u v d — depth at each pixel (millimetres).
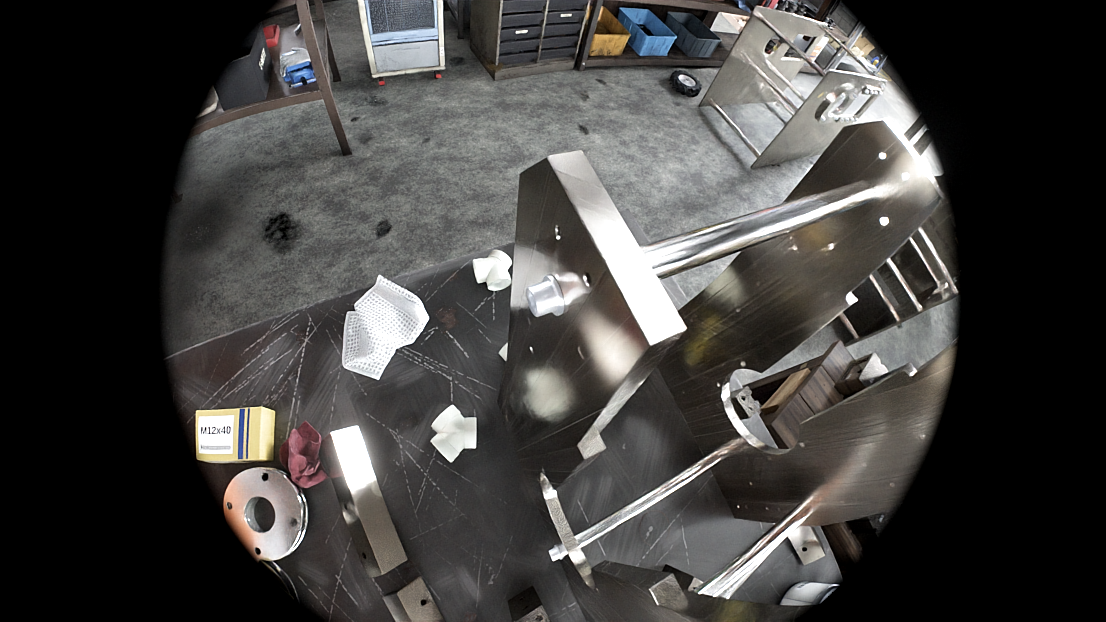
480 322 781
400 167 1703
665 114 2360
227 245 1341
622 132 2167
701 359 665
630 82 2459
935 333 2023
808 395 867
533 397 357
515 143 1933
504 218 1688
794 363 1653
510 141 1932
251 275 1312
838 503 451
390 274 1444
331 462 579
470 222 1638
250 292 1282
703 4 2228
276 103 1293
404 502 598
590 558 615
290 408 623
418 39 1762
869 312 1936
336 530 552
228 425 538
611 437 726
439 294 791
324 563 522
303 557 517
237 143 1579
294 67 1314
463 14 2298
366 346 676
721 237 240
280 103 1303
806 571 662
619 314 144
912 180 286
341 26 2172
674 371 758
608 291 147
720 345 608
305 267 1378
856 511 422
